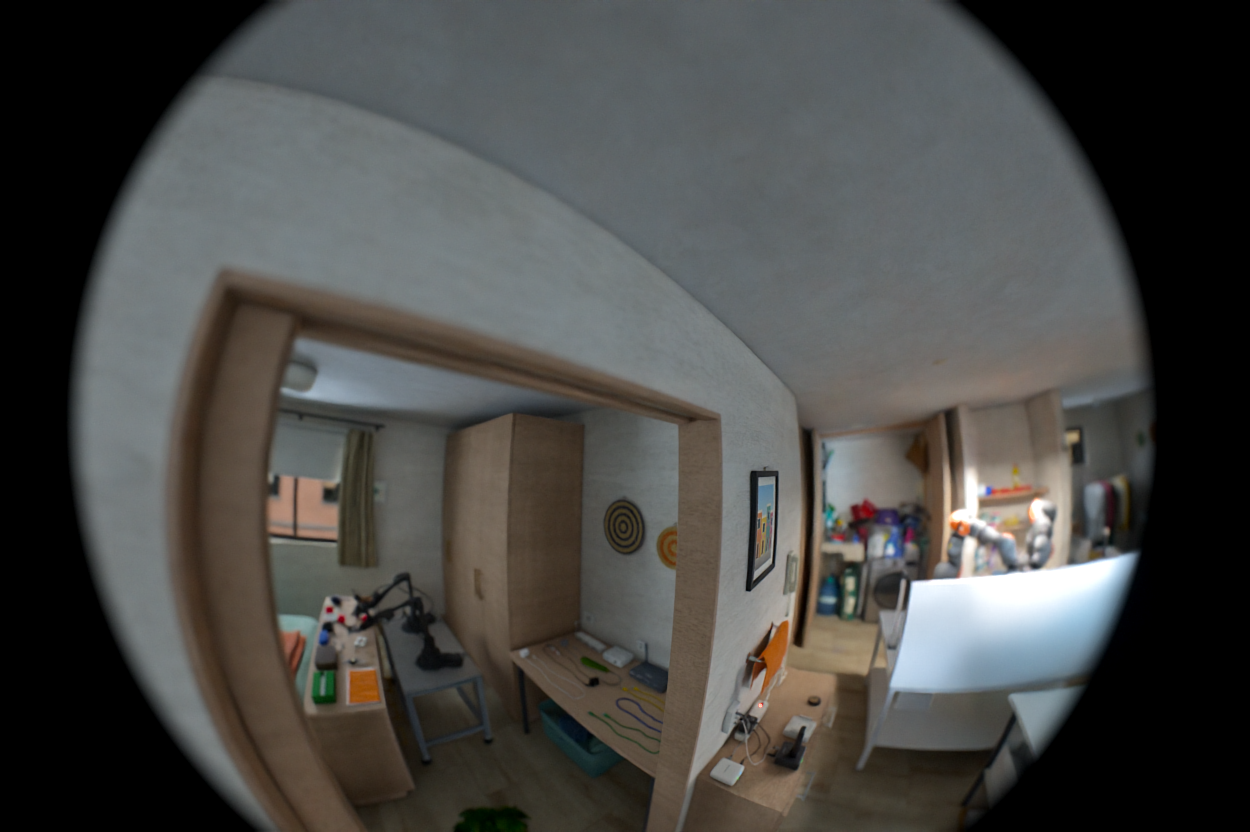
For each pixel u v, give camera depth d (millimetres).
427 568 2738
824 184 326
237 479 142
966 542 1211
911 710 714
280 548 1629
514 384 470
